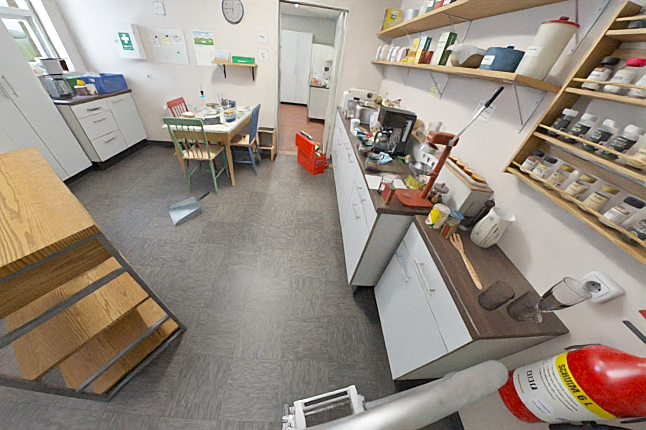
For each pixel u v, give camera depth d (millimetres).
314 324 1390
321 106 4986
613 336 499
